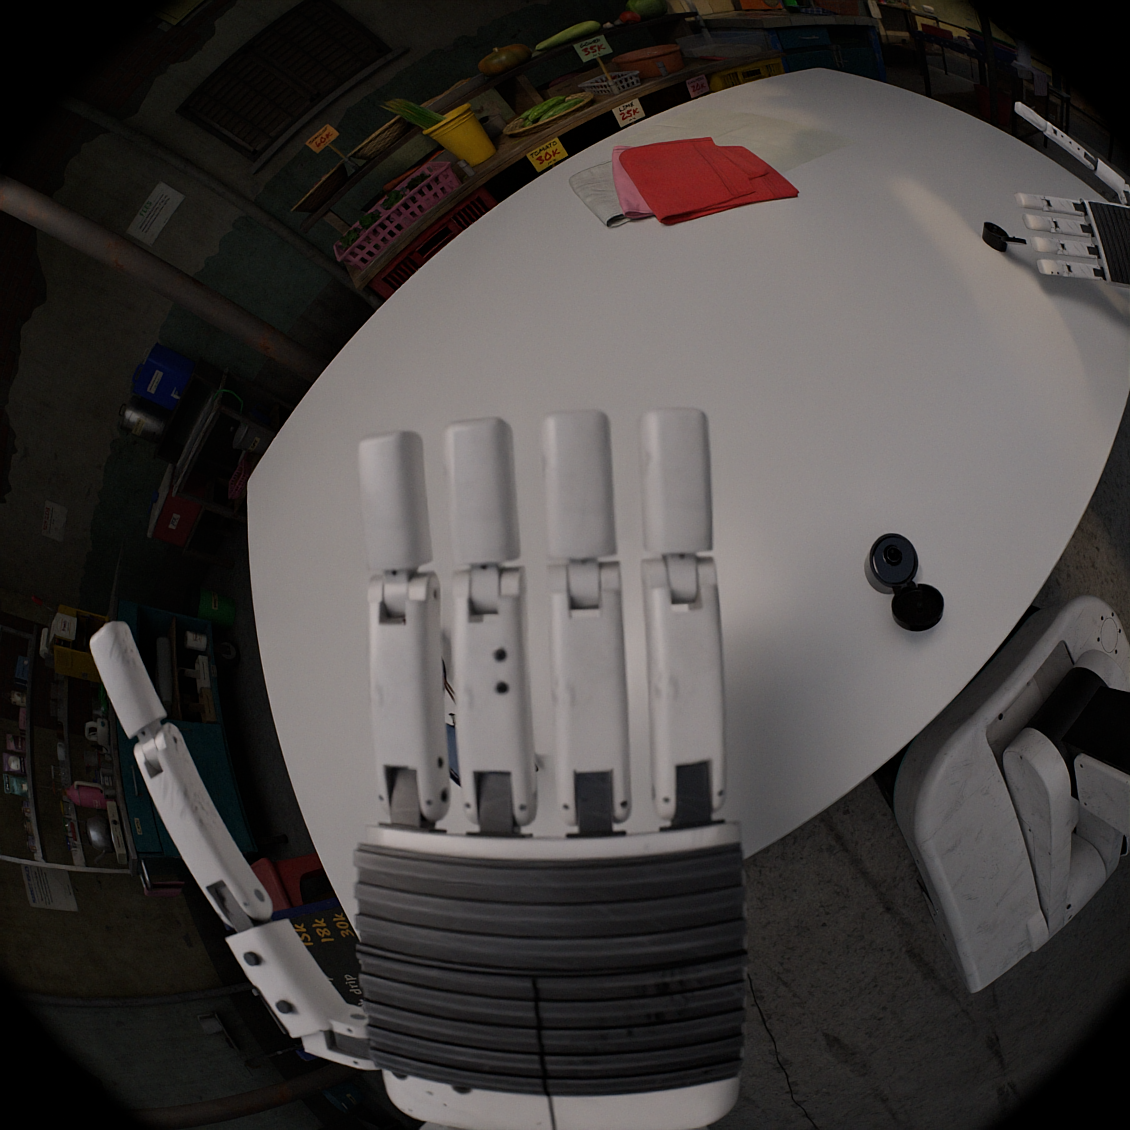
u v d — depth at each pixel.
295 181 1.138
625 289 0.314
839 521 0.207
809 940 0.626
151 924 1.014
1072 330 0.116
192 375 1.401
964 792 0.346
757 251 0.266
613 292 0.319
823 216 0.243
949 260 0.182
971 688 0.456
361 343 0.512
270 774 1.627
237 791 1.414
